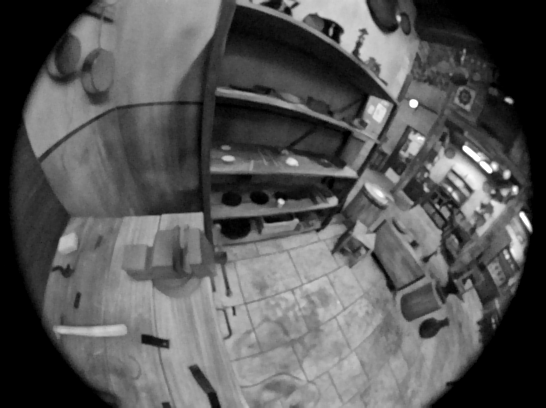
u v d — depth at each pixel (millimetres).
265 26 367
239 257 1229
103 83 255
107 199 495
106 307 146
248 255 1268
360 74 578
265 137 1010
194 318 233
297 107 573
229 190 1113
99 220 283
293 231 1467
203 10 311
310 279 1221
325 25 361
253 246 1353
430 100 2443
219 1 295
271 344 731
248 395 390
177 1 215
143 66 399
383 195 1654
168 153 818
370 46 616
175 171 929
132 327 152
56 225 138
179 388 95
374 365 556
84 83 161
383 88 584
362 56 684
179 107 658
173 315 219
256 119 892
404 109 3489
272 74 703
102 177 448
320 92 867
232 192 1092
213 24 392
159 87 526
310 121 1024
